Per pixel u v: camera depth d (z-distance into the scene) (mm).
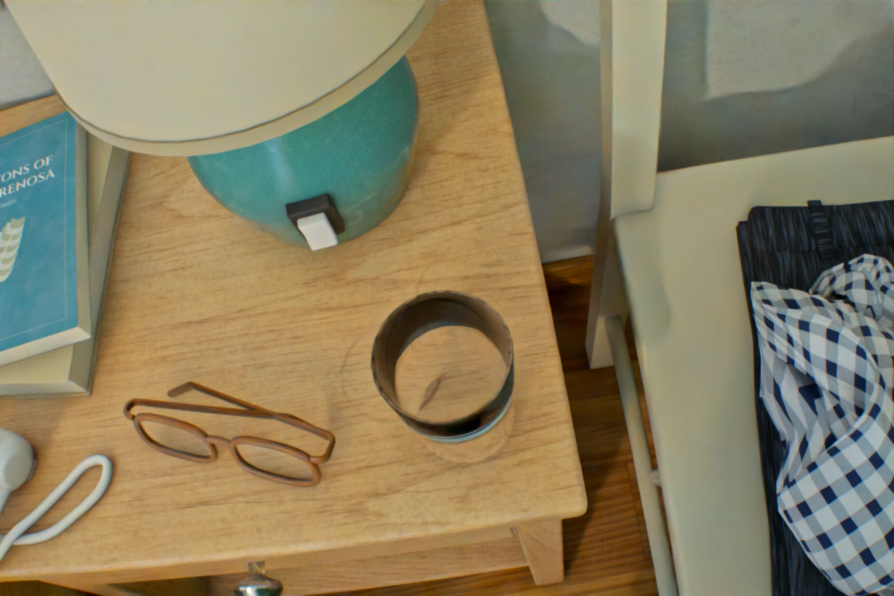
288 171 442
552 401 471
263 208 462
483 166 548
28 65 634
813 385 450
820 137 883
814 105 827
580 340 1092
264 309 524
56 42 307
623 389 840
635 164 593
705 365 583
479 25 605
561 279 1092
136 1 279
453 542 584
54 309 491
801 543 446
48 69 342
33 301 497
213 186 466
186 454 483
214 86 320
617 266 745
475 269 515
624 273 628
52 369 493
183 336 524
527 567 973
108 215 562
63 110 635
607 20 491
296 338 512
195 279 542
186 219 565
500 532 571
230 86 322
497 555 842
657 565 758
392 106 458
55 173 541
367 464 470
